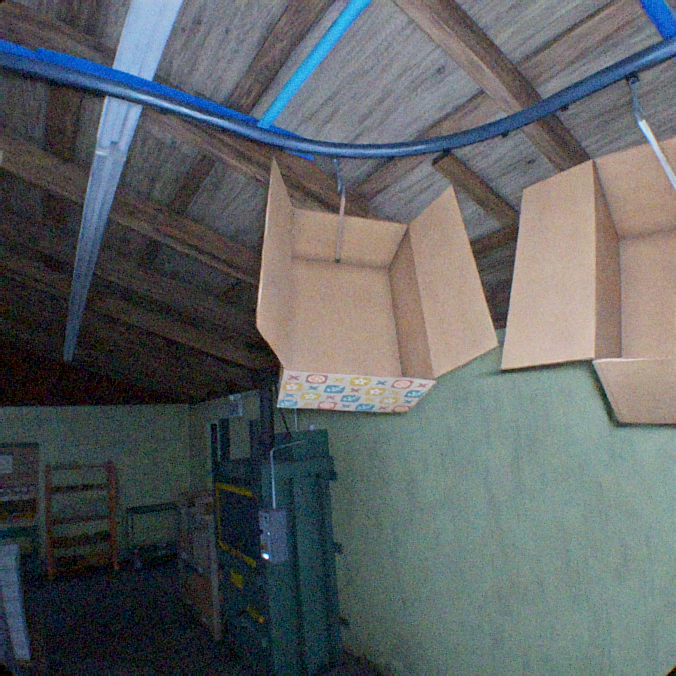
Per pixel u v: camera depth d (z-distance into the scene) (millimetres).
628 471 1674
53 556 5274
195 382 5431
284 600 2824
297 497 3006
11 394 5479
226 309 3183
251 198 2028
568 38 1028
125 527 5946
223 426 6285
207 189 2020
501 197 1702
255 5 1147
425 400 2674
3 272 2992
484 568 2221
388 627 2795
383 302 1233
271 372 3468
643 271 871
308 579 2971
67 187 1887
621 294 882
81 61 901
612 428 1748
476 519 2296
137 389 6572
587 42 1022
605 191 846
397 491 2830
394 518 2835
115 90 920
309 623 2826
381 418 3010
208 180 1956
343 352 1108
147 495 6247
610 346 716
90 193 1617
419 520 2647
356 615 3091
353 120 1498
